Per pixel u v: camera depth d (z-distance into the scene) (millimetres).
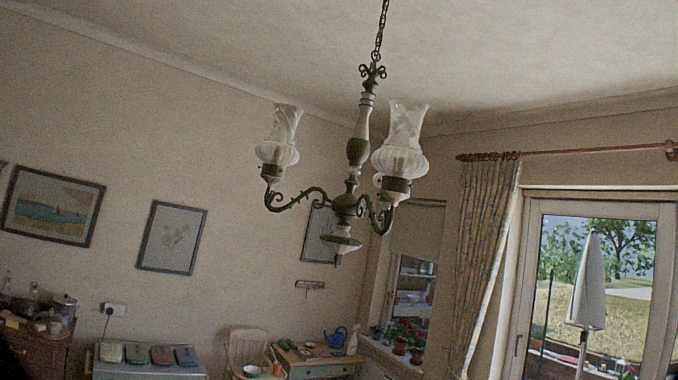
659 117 1876
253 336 2807
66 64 2403
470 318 2357
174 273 2646
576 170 2214
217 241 2879
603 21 1428
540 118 2525
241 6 1908
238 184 3027
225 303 2851
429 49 1986
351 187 702
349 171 709
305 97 3272
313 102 3376
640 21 1361
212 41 2430
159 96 2753
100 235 2417
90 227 2372
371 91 755
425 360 2698
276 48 2353
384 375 2858
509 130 2734
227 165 2994
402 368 2853
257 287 3015
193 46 2577
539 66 1921
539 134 2512
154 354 2253
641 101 1965
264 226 3112
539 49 1757
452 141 3191
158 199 2670
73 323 2118
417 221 3363
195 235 2780
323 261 3364
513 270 2472
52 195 2267
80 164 2398
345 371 2913
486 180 2638
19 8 2231
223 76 3027
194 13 2075
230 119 3049
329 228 3453
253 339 2804
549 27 1563
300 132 3403
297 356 2816
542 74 2001
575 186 2215
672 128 1801
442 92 2550
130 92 2637
